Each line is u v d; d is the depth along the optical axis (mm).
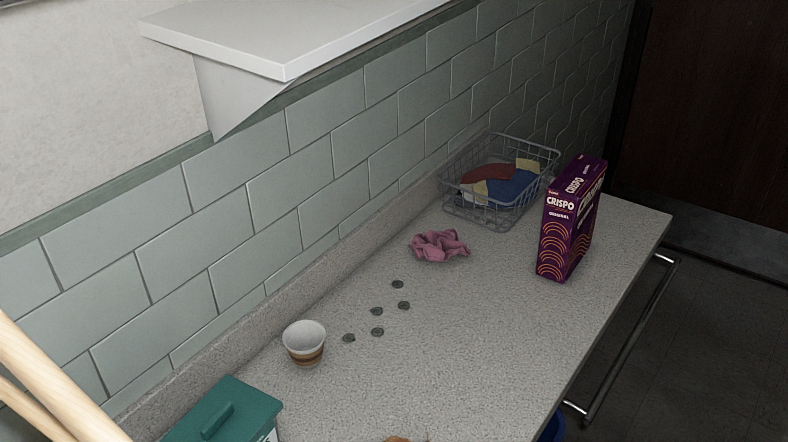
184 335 994
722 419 2076
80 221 777
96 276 823
